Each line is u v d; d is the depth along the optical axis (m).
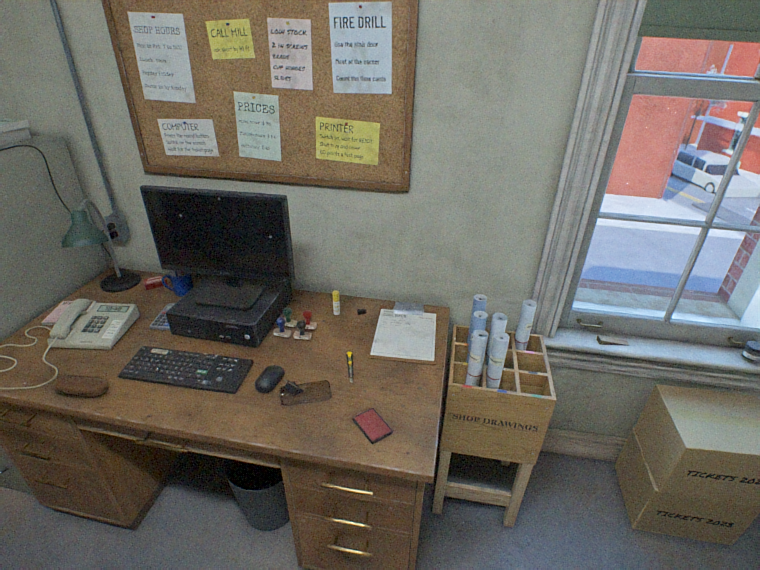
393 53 1.299
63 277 1.703
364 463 1.085
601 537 1.664
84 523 1.666
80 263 1.778
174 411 1.214
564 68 1.245
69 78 1.540
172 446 1.194
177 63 1.431
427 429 1.180
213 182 1.647
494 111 1.340
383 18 1.256
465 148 1.413
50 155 1.586
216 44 1.377
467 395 1.378
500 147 1.391
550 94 1.287
